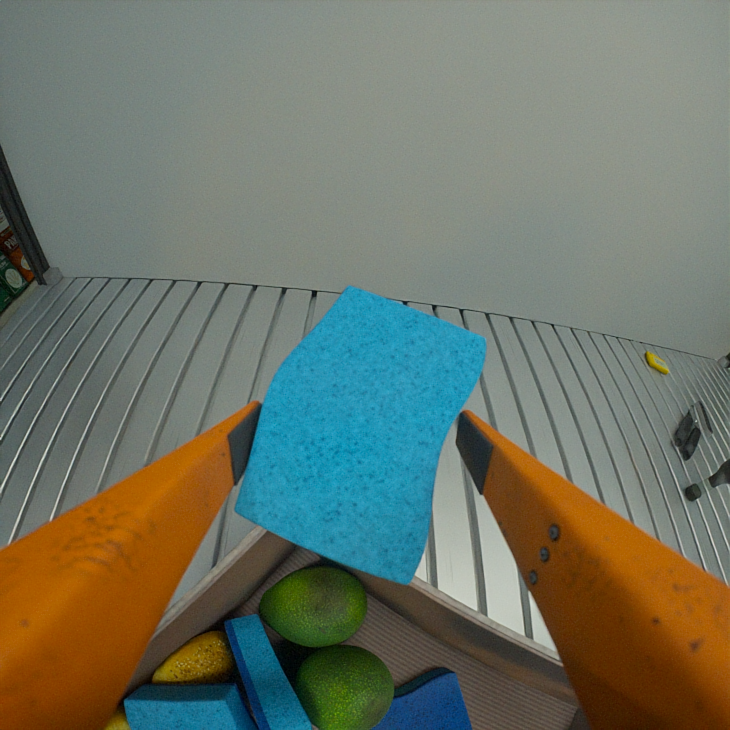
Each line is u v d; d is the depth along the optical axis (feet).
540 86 0.856
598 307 1.690
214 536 0.812
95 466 0.849
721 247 1.217
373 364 0.384
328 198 1.284
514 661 0.430
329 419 0.352
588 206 1.221
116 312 1.352
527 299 1.677
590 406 1.419
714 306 1.581
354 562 0.289
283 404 0.356
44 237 1.249
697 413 1.413
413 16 0.713
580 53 0.716
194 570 0.726
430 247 1.463
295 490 0.317
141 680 0.344
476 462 0.329
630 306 1.664
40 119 0.776
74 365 1.096
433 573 0.852
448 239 1.427
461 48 0.791
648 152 0.950
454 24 0.723
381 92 0.944
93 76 0.721
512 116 0.971
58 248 1.323
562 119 0.941
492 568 0.852
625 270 1.467
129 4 0.553
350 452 0.338
